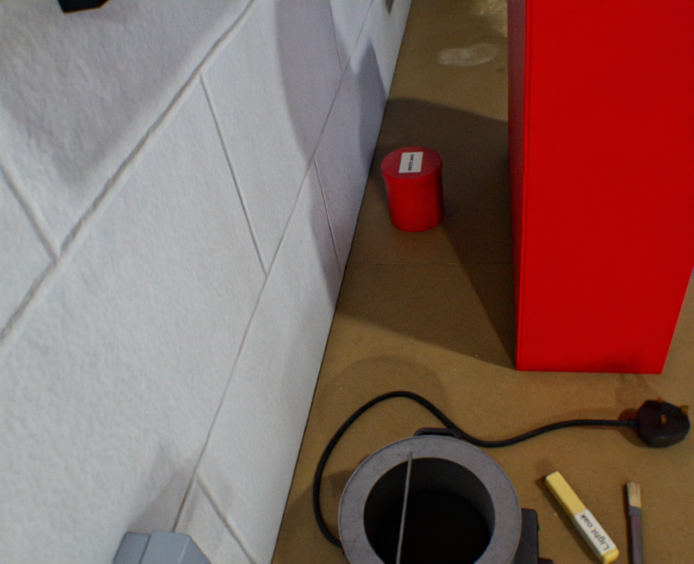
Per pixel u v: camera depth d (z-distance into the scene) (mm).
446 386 755
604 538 568
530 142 535
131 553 367
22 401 297
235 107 551
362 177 1081
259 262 608
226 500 528
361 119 1076
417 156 956
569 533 595
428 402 735
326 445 725
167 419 434
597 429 672
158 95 423
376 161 1158
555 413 698
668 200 547
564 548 585
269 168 635
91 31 349
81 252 343
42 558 308
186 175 463
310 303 775
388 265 938
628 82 480
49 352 317
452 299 861
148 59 409
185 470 458
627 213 565
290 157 700
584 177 548
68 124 331
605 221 576
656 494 605
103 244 363
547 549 588
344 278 935
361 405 758
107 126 366
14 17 291
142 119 403
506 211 981
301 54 741
